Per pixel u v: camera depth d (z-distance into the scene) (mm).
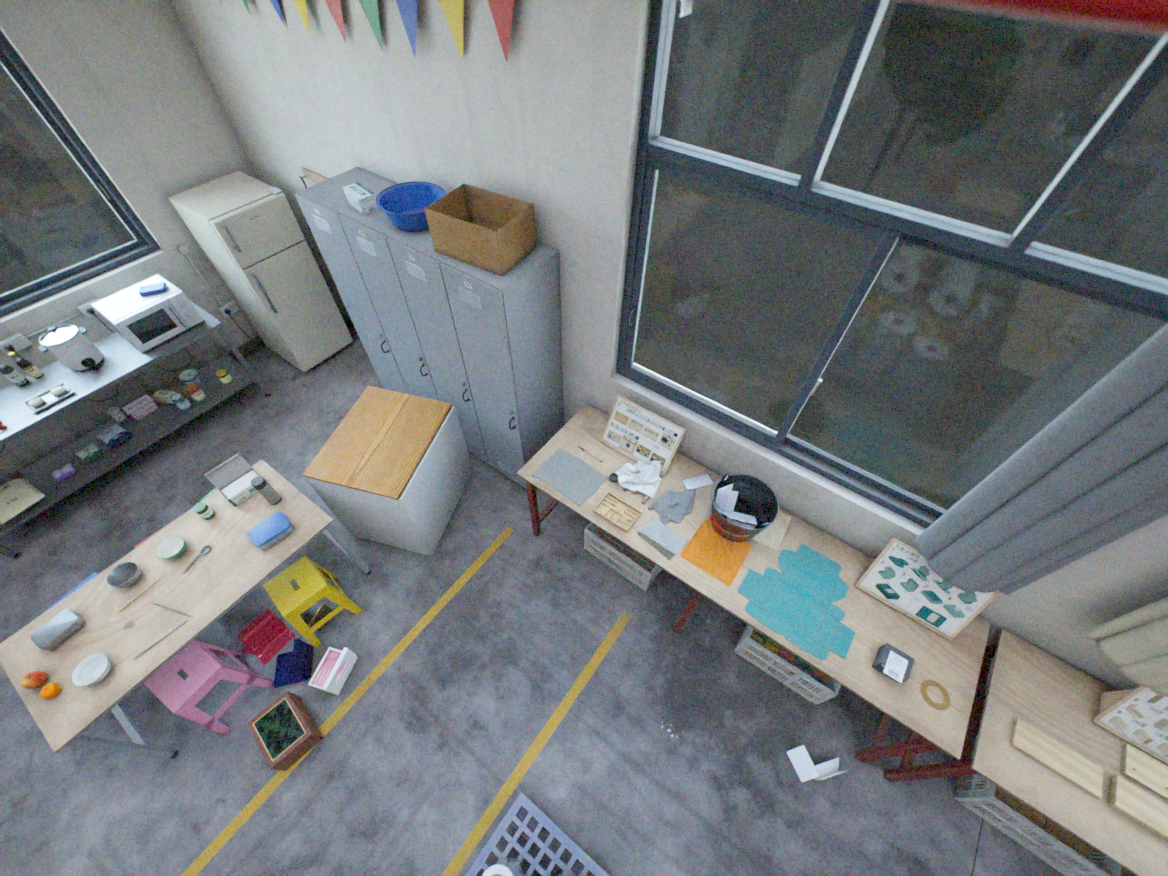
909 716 2082
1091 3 428
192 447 3941
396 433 3034
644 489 2750
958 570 2024
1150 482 1390
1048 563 1803
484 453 3670
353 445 2974
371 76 2461
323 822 2486
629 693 2856
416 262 2501
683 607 3167
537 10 1758
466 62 2076
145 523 3520
